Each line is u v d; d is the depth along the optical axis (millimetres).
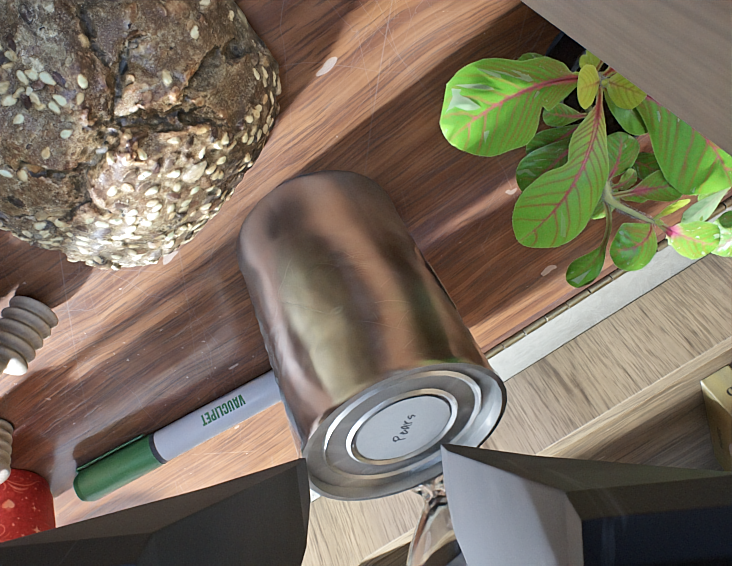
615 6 73
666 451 474
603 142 228
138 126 192
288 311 232
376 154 277
